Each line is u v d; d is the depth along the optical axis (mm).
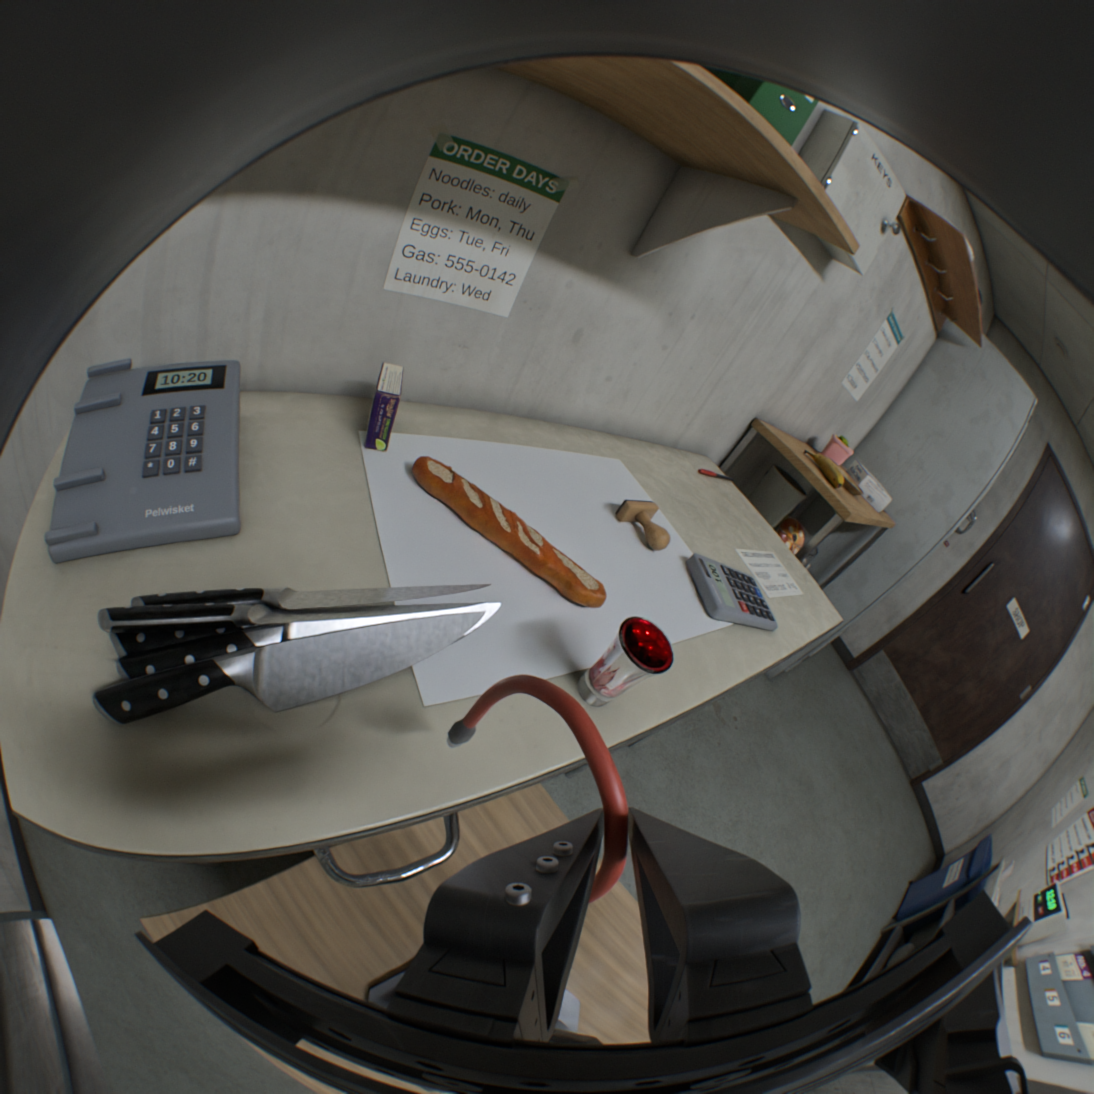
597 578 437
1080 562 543
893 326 762
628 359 619
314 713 232
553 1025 53
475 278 428
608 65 145
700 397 757
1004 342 871
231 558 273
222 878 523
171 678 178
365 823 202
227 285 303
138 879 387
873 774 1531
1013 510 1116
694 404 767
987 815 968
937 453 996
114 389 235
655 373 665
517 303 477
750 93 127
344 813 200
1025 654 1019
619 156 337
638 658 310
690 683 389
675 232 396
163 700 173
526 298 475
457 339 488
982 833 923
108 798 125
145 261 214
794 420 960
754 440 906
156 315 275
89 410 212
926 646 1650
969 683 1374
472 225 371
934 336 867
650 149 333
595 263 462
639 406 718
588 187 368
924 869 1155
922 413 1020
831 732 1611
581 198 379
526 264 435
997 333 900
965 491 913
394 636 266
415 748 247
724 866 60
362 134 234
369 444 422
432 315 448
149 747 163
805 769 1379
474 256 404
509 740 278
